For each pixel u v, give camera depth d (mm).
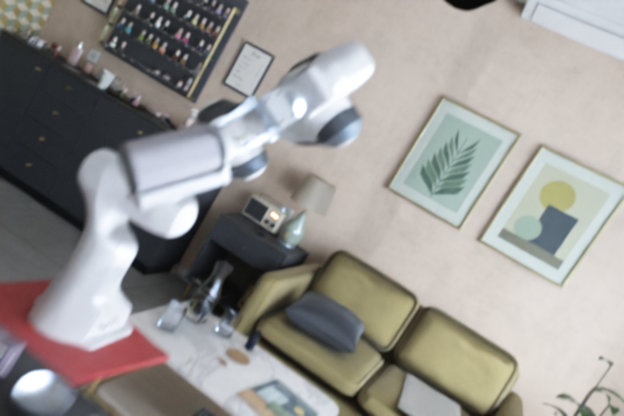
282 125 987
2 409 860
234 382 2045
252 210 3512
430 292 3339
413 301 3151
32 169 3775
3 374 917
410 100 3405
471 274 3274
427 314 3101
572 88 3148
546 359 3149
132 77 3983
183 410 2240
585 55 3135
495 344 3027
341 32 3544
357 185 3487
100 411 955
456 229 3305
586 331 3095
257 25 3714
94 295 1219
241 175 1452
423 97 3383
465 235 3289
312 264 3413
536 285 3172
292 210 3599
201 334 2253
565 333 3124
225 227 3338
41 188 3751
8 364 912
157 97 3921
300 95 1002
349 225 3495
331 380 2658
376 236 3443
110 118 3613
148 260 3506
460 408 2987
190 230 3717
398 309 3109
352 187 3496
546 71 3189
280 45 3663
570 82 3152
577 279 3113
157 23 3855
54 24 4179
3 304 1232
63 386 929
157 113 3589
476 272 3266
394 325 3111
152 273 3657
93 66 3974
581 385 3097
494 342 3229
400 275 3394
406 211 3393
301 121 1298
